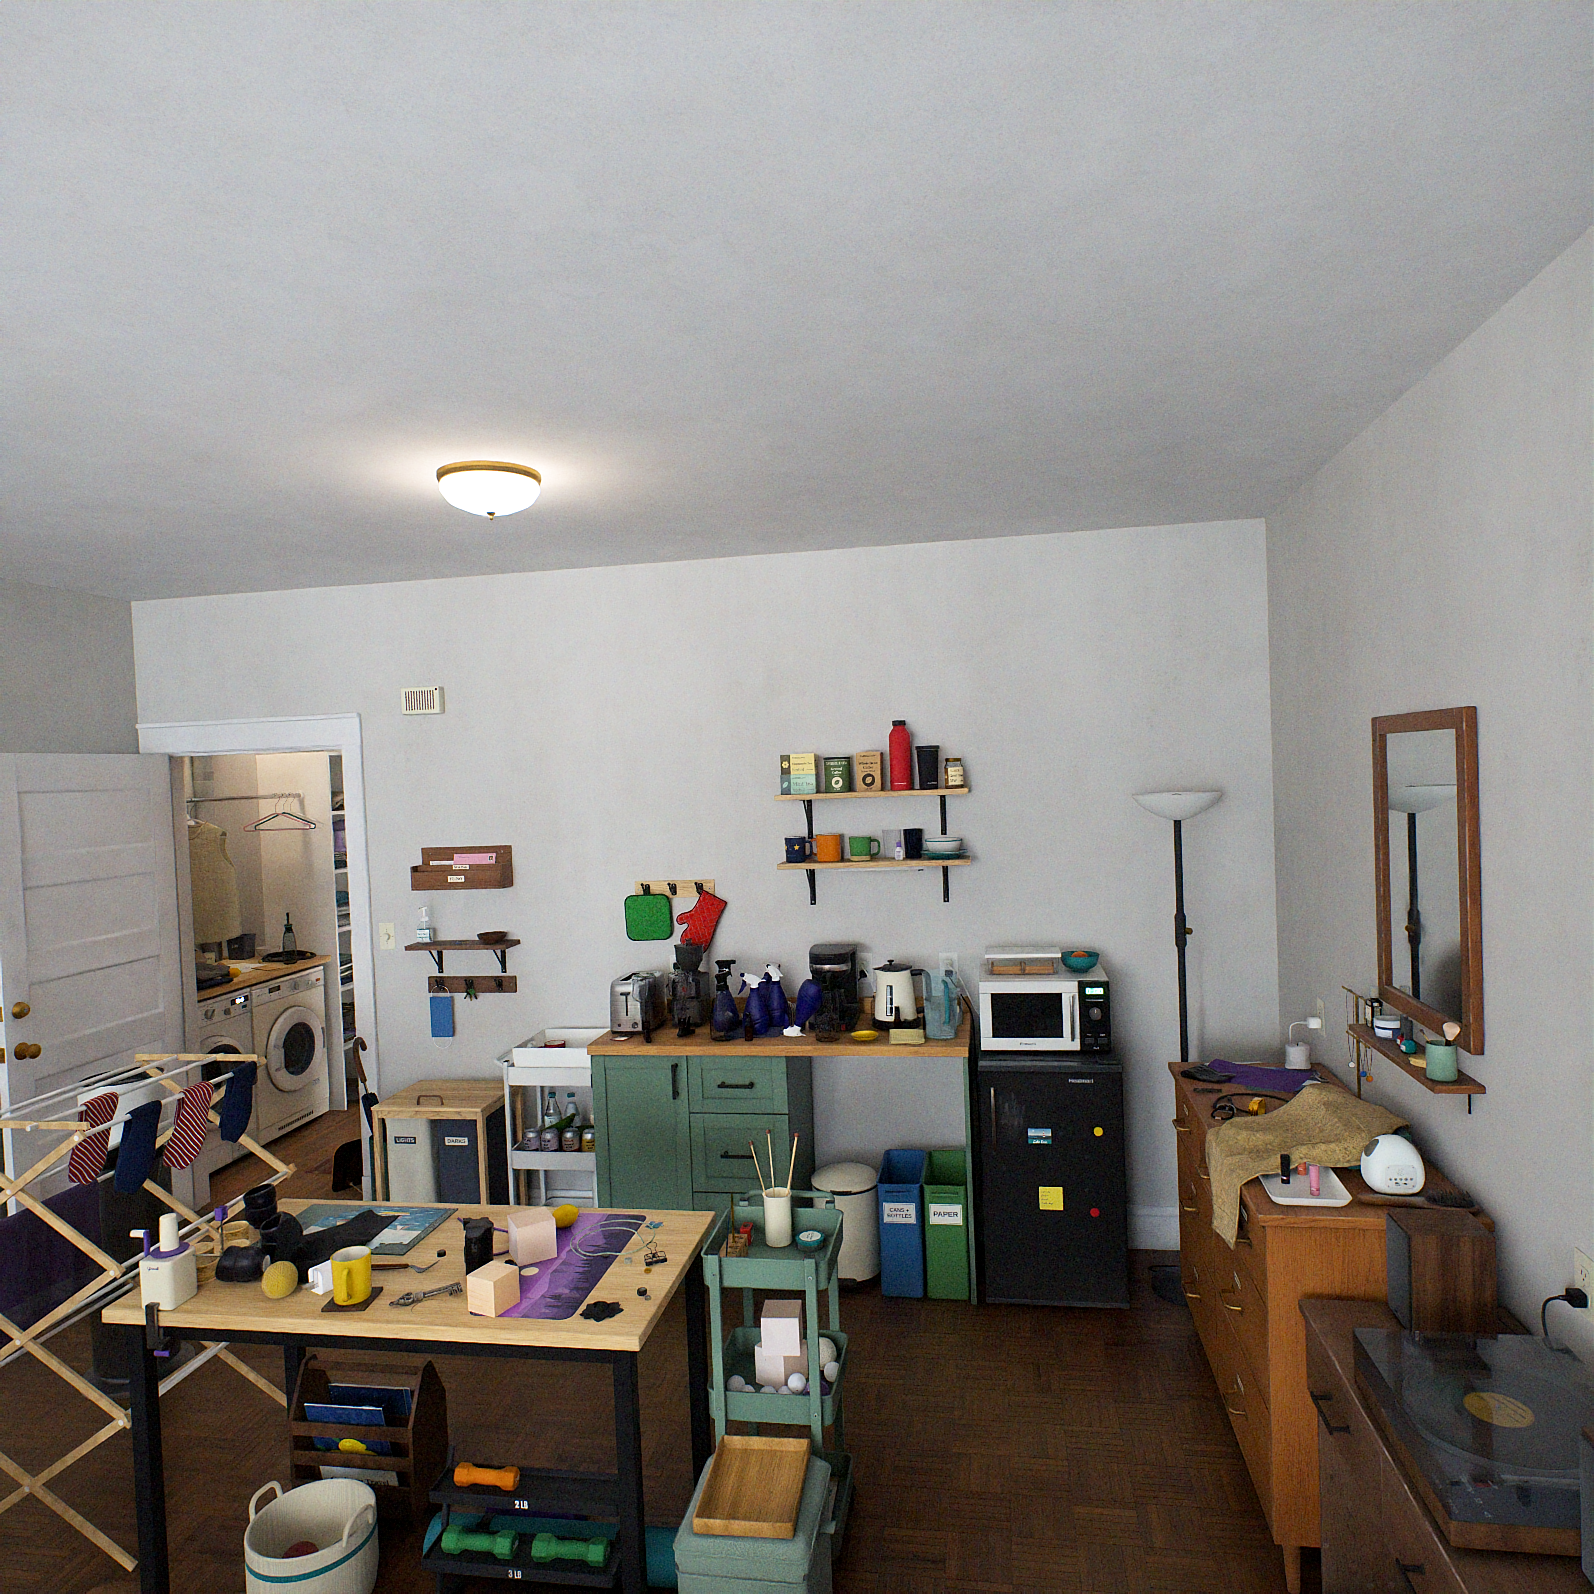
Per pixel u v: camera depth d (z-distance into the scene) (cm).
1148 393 252.4
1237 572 393.7
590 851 438.6
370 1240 262.3
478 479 284.8
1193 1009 401.4
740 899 428.8
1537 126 149.0
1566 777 192.5
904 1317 362.3
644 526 366.7
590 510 341.9
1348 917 314.5
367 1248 235.9
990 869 412.1
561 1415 314.2
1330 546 319.0
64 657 434.8
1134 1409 306.2
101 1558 262.7
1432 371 243.2
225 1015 533.5
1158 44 128.7
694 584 427.6
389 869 453.6
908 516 367.4
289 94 131.6
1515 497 207.4
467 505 293.1
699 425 262.7
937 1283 373.4
